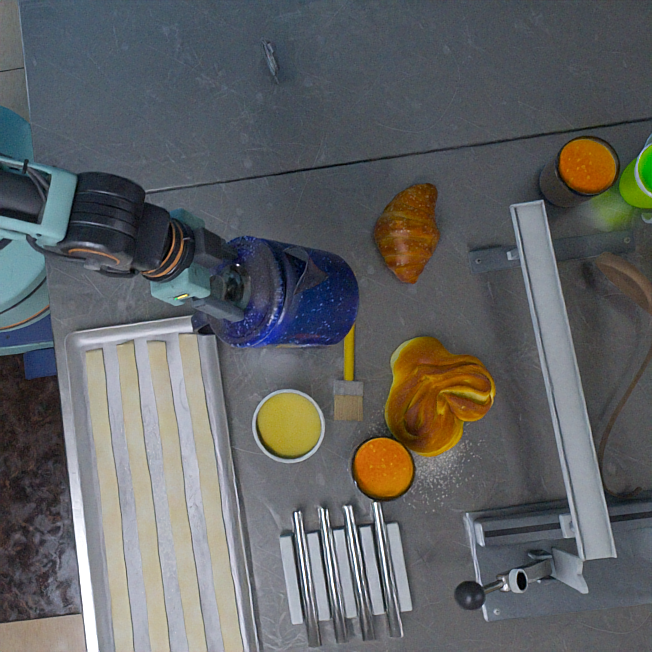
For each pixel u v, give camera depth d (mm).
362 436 1354
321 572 1305
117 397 1389
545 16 1437
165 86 1470
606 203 1381
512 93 1421
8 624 2169
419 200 1367
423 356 1324
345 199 1415
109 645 1328
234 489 1338
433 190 1387
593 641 1281
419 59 1443
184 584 1332
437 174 1410
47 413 2245
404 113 1430
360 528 1311
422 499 1332
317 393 1369
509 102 1419
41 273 1490
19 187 927
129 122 1465
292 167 1430
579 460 1208
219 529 1341
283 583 1328
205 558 1339
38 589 2177
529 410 1340
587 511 1196
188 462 1364
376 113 1434
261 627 1321
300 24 1469
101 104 1474
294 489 1349
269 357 1384
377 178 1416
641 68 1411
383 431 1352
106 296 1420
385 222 1362
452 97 1428
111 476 1366
